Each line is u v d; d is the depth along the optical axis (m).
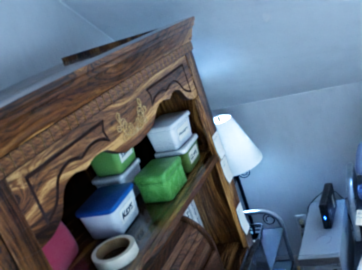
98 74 0.754
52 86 0.623
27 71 1.256
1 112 0.522
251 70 2.083
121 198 0.968
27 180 0.596
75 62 1.146
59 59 1.406
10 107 0.538
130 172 1.130
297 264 2.821
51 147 0.653
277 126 2.492
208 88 2.260
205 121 1.251
